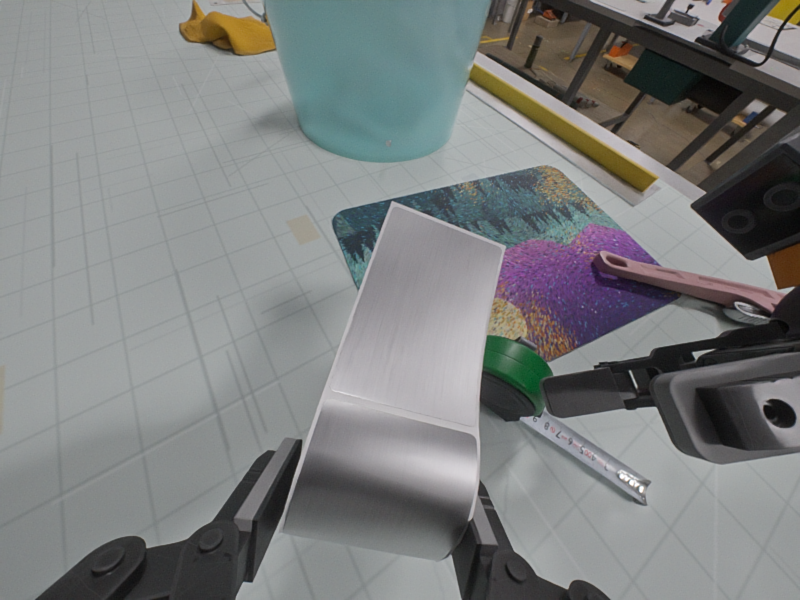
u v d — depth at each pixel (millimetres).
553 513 179
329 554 161
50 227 263
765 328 108
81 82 402
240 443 186
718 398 59
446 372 97
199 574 54
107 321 221
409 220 113
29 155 313
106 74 418
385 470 76
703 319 269
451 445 83
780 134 875
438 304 106
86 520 159
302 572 156
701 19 1175
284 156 347
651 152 2208
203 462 178
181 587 51
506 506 179
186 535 160
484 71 468
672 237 328
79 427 182
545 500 183
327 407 80
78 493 165
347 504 74
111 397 193
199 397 198
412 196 324
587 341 245
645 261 301
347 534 78
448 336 102
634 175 360
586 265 291
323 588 153
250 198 304
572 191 355
